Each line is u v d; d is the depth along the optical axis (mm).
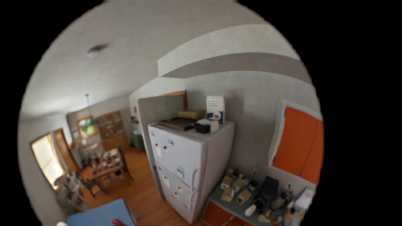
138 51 642
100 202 1648
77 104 1797
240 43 261
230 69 687
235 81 767
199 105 1327
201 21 238
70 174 1600
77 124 2795
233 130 938
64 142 2006
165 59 862
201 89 1187
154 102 1234
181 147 720
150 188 2208
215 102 846
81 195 1609
